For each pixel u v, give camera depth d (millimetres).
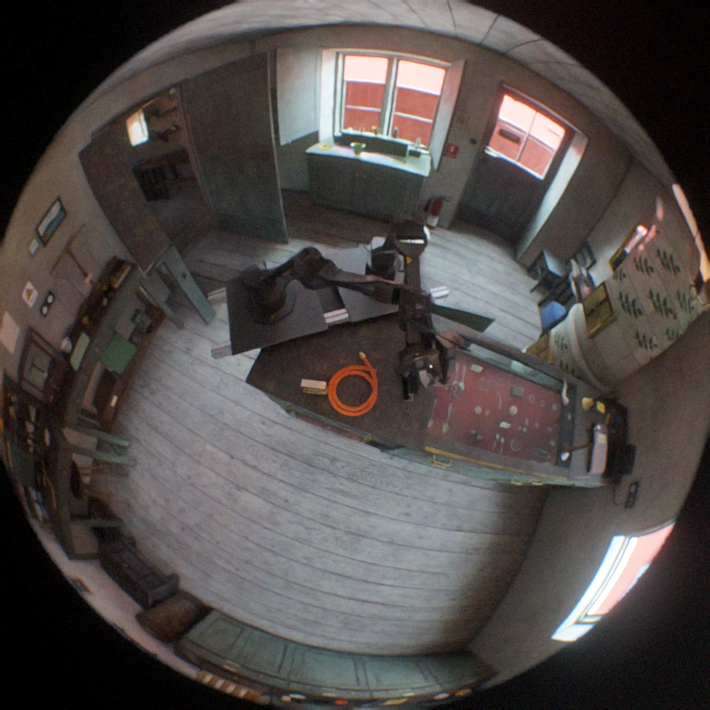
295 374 931
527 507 1466
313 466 1604
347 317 998
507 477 1095
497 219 2572
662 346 495
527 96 828
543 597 649
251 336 932
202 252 2354
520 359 1015
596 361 1018
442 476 1606
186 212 2709
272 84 1422
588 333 1035
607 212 1243
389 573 1277
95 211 834
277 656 564
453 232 2681
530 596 789
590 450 814
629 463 635
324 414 877
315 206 2715
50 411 695
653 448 495
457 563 1295
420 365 556
